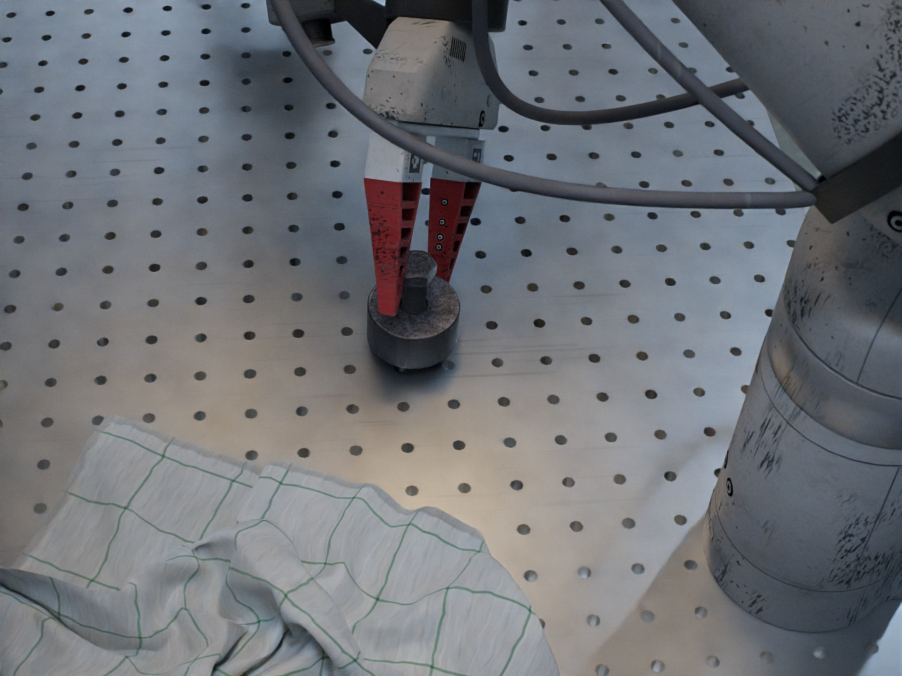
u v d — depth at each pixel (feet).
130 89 2.889
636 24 1.532
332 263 2.607
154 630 2.062
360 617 2.142
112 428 2.345
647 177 2.789
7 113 2.829
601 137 2.856
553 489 2.315
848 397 1.771
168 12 3.053
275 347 2.477
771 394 1.903
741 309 2.581
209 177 2.735
